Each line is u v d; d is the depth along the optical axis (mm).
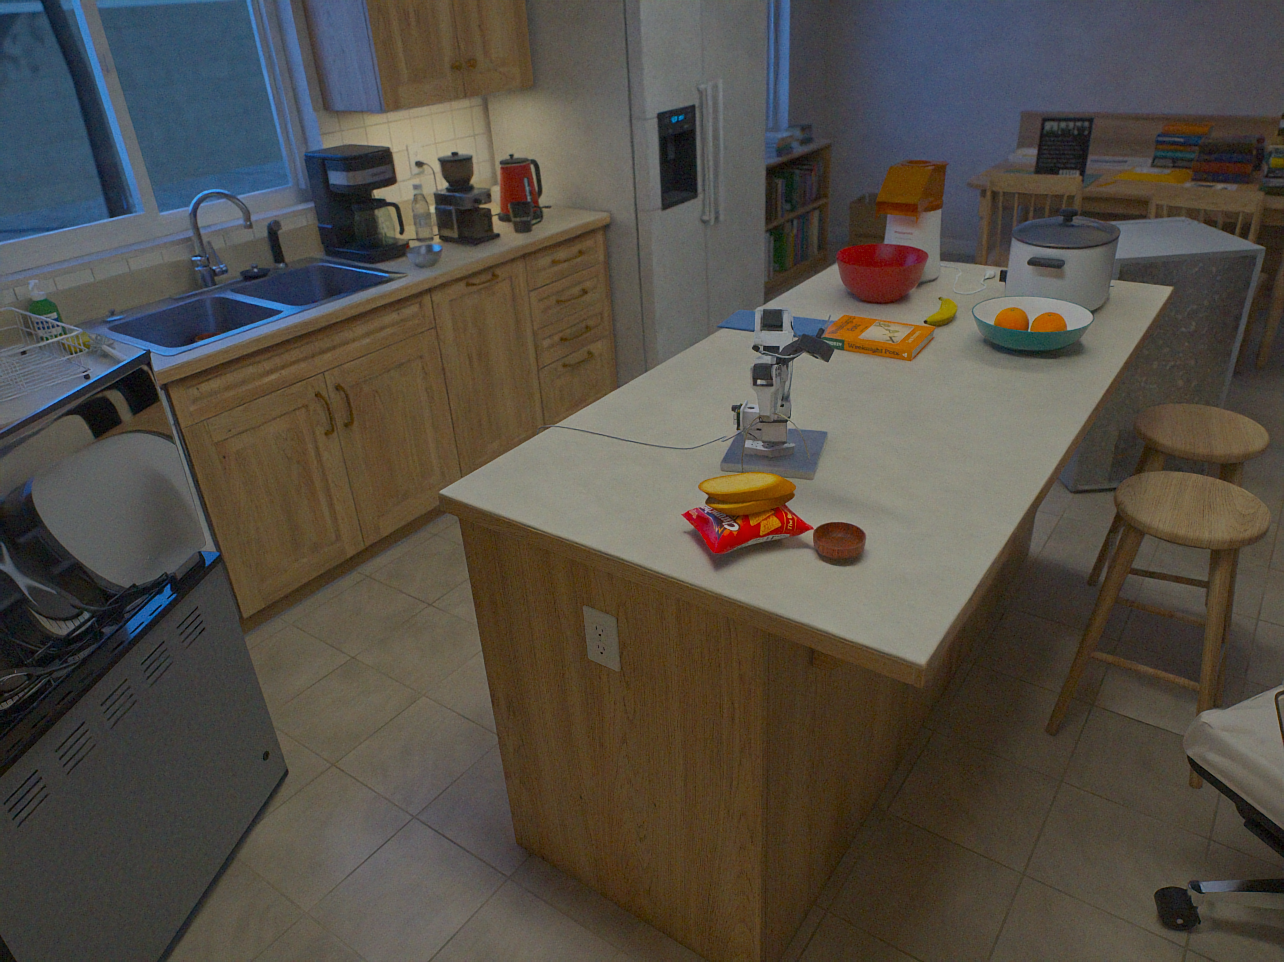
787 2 5532
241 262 3065
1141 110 5171
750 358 2135
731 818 1559
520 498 1607
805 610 1278
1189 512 1977
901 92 5892
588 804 1816
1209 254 2883
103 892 1665
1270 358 4262
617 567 1438
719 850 1619
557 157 3658
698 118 3611
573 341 3658
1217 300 2957
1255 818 1609
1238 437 2264
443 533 3291
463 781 2247
